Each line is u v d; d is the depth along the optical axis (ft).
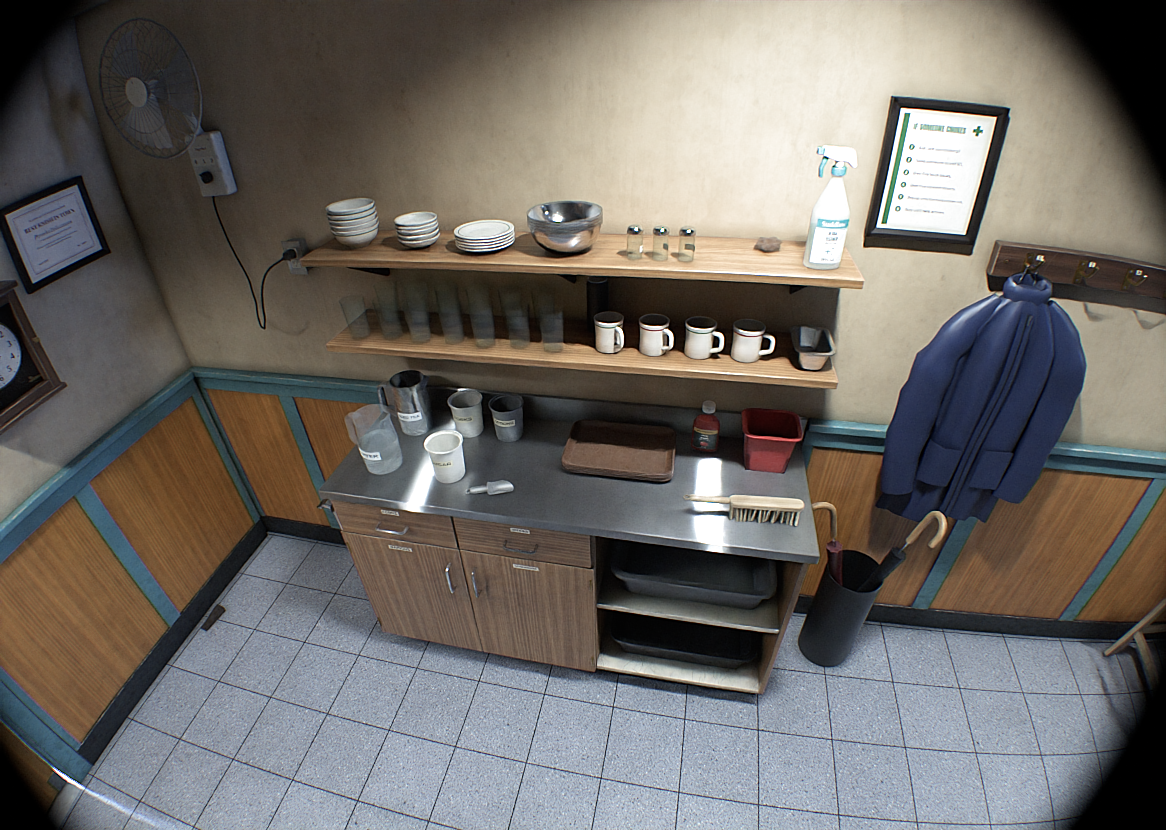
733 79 4.313
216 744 6.441
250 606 8.186
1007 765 5.717
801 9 3.910
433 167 5.273
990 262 4.588
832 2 3.830
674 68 4.362
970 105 3.918
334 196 5.659
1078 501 5.727
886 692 6.666
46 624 5.592
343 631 7.811
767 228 4.943
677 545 5.145
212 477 8.107
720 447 6.138
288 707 6.872
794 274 4.294
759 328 5.002
